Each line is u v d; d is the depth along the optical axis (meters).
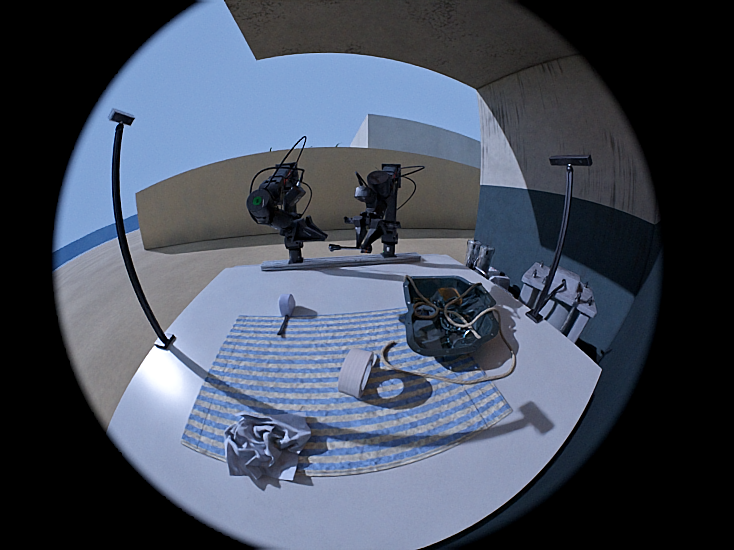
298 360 0.353
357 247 0.475
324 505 0.081
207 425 0.155
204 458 0.093
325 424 0.219
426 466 0.138
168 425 0.108
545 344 0.305
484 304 0.446
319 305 0.568
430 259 0.966
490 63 0.898
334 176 4.970
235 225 4.907
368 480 0.126
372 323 0.485
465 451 0.145
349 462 0.155
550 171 1.057
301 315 0.509
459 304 0.527
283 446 0.158
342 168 4.917
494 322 0.341
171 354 0.270
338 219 5.479
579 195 0.772
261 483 0.095
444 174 5.448
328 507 0.078
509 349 0.333
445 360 0.334
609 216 0.461
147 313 0.248
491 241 2.212
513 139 1.416
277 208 0.445
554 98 0.565
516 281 1.774
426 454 0.157
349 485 0.118
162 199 3.809
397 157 5.027
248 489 0.076
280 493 0.087
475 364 0.317
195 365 0.273
